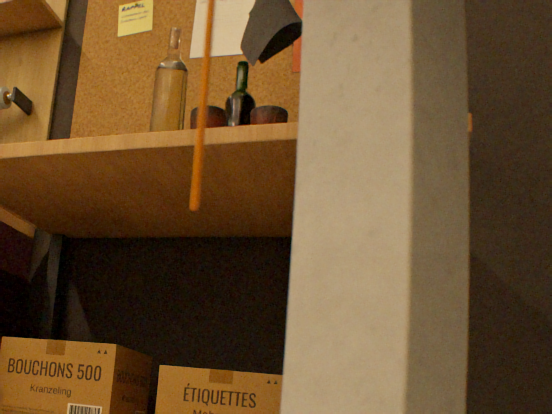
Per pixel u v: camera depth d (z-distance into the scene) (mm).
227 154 1218
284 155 1191
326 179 485
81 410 1403
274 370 1661
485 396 1449
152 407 1776
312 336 470
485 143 1551
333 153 484
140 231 1813
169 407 1304
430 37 467
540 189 1480
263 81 1819
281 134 1130
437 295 442
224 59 1883
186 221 1671
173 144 1213
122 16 2059
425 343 427
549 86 1510
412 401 411
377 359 425
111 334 1868
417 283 424
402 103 443
